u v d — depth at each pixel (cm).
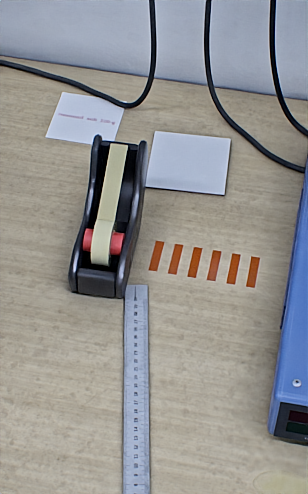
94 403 105.8
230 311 113.5
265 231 120.9
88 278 111.7
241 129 130.6
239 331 111.8
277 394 97.2
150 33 132.7
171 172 126.1
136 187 115.9
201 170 126.4
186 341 110.9
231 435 103.7
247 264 117.7
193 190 124.3
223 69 134.8
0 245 118.9
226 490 99.9
